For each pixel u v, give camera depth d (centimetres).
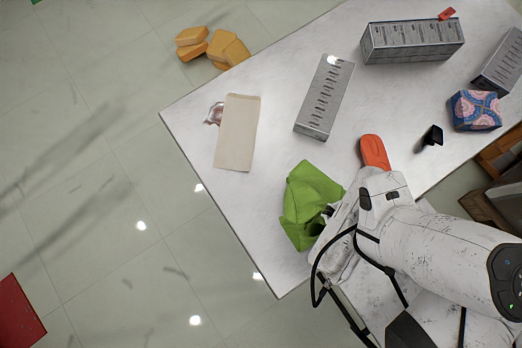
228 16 175.6
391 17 81.7
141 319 134.5
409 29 71.7
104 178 151.4
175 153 154.3
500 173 141.1
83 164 153.4
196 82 164.7
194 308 135.5
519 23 81.0
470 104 70.4
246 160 71.2
